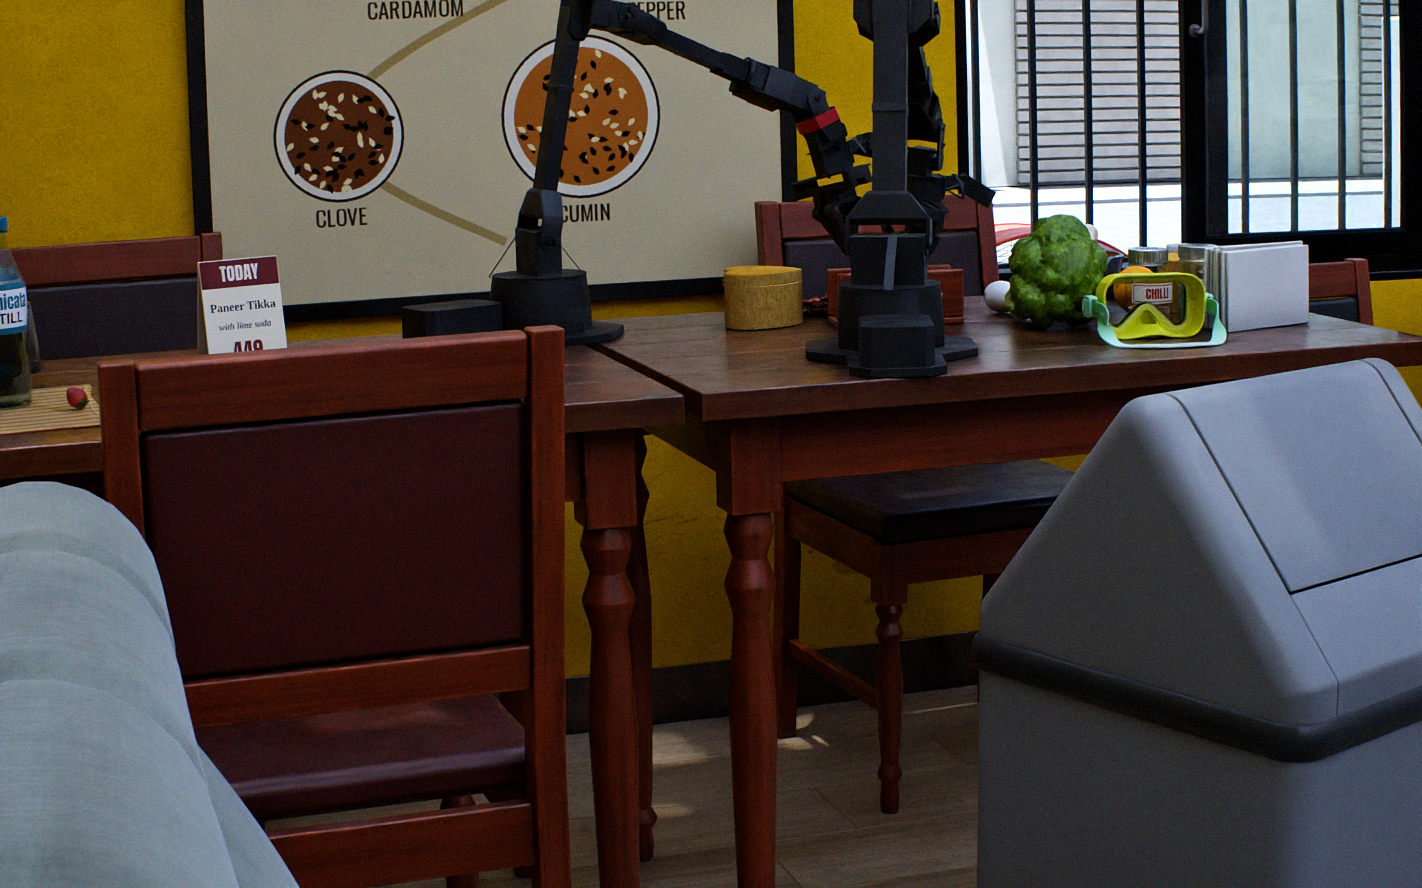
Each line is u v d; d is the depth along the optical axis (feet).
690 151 11.407
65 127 10.507
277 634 6.318
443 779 6.749
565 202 11.258
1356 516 5.466
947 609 12.372
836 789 10.801
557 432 6.401
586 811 10.593
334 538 6.294
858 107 11.711
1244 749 5.165
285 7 10.664
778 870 9.739
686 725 11.926
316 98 10.789
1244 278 8.751
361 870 6.600
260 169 10.767
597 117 11.231
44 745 2.308
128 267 10.385
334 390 6.143
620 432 7.633
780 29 11.428
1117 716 5.534
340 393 6.152
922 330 7.759
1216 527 5.215
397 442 6.276
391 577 6.391
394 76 10.886
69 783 2.184
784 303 9.231
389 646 6.453
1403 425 5.791
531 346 6.300
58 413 7.541
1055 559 5.660
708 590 11.924
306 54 10.736
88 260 10.337
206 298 8.272
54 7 10.387
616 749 7.836
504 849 6.751
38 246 10.288
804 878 9.632
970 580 12.384
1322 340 8.465
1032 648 5.775
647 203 11.387
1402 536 5.508
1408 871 5.393
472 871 6.726
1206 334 8.710
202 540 6.155
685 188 11.433
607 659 7.791
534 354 6.305
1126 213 48.242
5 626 2.860
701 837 10.192
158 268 10.420
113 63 10.524
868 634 12.252
